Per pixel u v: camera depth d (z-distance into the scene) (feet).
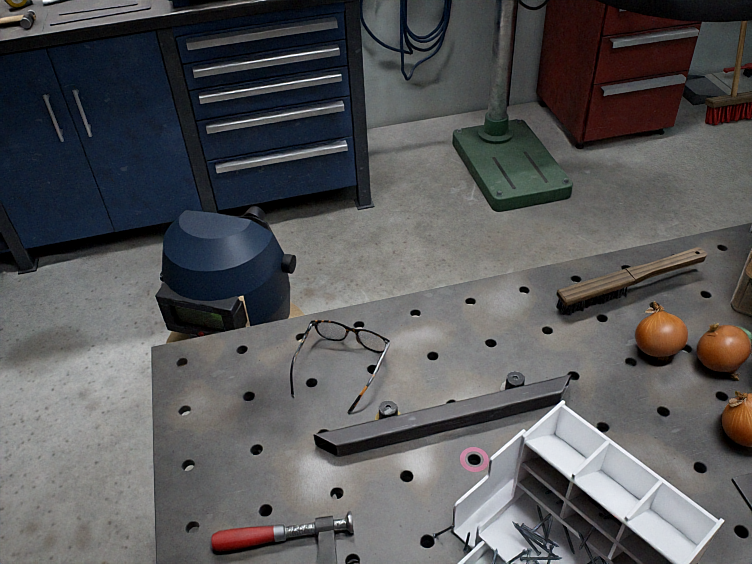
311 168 8.611
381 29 9.603
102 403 7.052
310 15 7.323
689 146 9.955
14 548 5.939
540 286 4.062
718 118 10.241
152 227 9.105
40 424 6.889
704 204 8.978
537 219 8.891
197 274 4.098
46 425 6.878
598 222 8.799
